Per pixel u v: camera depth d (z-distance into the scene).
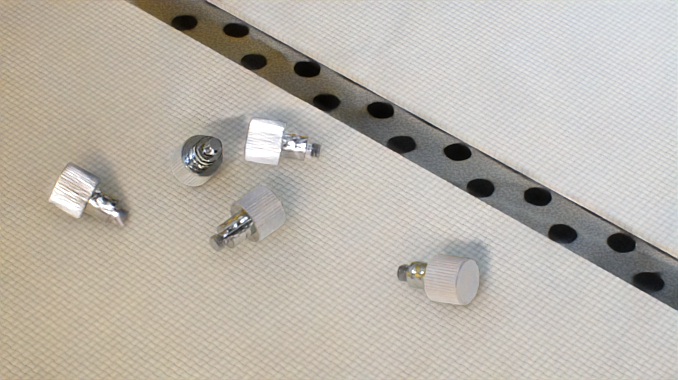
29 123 0.499
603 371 0.445
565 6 0.545
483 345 0.450
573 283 0.466
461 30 0.535
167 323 0.450
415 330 0.452
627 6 0.547
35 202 0.478
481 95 0.515
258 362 0.443
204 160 0.472
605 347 0.451
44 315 0.450
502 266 0.469
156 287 0.459
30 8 0.534
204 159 0.471
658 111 0.514
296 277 0.463
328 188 0.486
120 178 0.486
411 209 0.482
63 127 0.499
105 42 0.525
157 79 0.514
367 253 0.470
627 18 0.543
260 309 0.455
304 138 0.487
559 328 0.455
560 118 0.510
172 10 0.540
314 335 0.450
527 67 0.525
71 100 0.506
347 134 0.502
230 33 0.550
